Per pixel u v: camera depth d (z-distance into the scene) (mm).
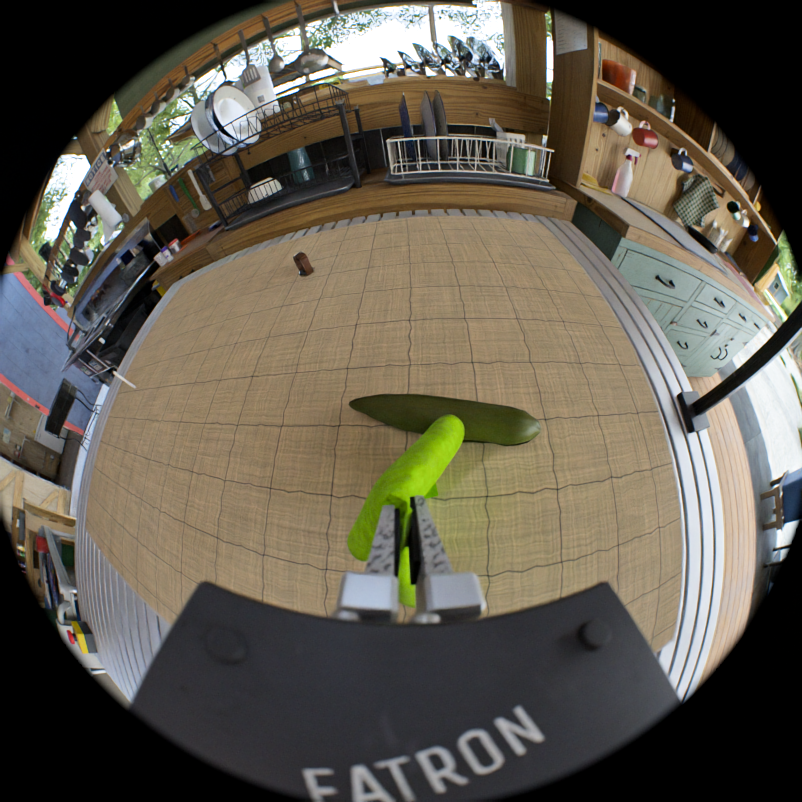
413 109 474
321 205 504
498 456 200
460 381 241
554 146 470
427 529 69
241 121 294
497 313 281
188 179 533
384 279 339
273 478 212
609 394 210
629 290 294
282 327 317
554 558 148
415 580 62
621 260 453
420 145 700
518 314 278
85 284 711
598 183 570
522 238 380
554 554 150
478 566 158
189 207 667
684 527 117
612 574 125
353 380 256
